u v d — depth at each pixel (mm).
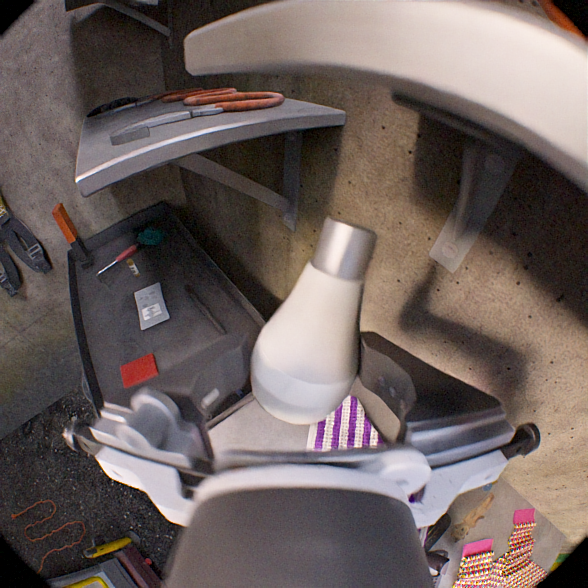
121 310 625
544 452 209
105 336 565
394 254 331
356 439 380
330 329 114
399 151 244
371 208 323
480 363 284
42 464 731
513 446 51
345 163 314
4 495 445
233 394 1098
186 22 354
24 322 690
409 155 238
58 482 702
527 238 173
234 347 122
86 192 136
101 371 499
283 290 680
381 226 325
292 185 420
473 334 278
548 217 146
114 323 595
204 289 695
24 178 456
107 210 784
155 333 589
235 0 240
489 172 174
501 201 181
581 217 116
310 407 119
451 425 61
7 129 312
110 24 334
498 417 59
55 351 893
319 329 114
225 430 388
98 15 282
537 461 223
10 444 708
